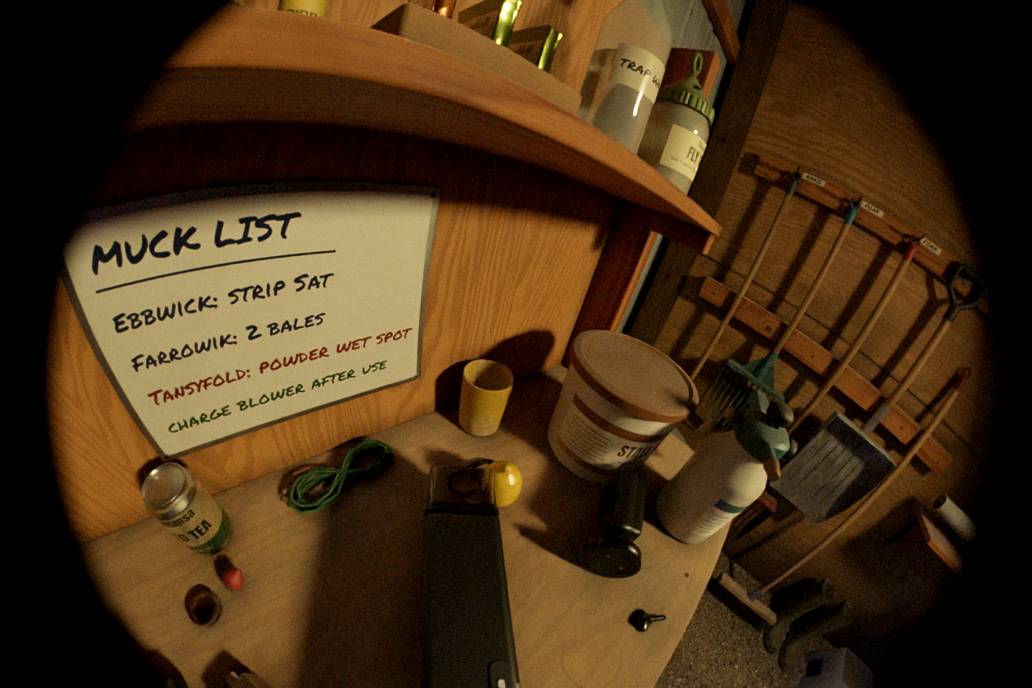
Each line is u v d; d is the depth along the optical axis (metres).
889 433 0.688
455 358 0.495
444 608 0.210
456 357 0.495
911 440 0.594
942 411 0.492
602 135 0.146
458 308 0.436
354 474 0.375
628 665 0.264
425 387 0.484
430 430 0.496
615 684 0.244
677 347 1.308
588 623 0.303
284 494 0.325
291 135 0.170
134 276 0.126
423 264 0.344
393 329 0.369
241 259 0.195
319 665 0.192
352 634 0.230
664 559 0.396
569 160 0.199
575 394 0.447
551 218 0.450
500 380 0.522
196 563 0.207
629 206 0.529
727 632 0.966
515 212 0.396
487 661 0.183
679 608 0.332
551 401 0.644
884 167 0.490
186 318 0.179
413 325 0.388
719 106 0.881
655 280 1.294
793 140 0.688
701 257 1.112
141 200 0.106
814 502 0.887
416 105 0.101
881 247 0.594
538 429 0.566
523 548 0.372
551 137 0.128
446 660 0.176
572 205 0.462
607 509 0.398
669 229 0.459
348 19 0.130
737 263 1.013
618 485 0.405
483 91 0.092
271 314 0.244
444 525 0.273
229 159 0.145
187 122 0.093
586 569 0.365
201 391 0.219
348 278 0.287
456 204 0.329
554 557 0.371
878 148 0.479
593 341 0.492
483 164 0.316
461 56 0.107
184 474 0.190
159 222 0.125
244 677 0.137
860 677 0.545
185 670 0.120
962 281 0.382
